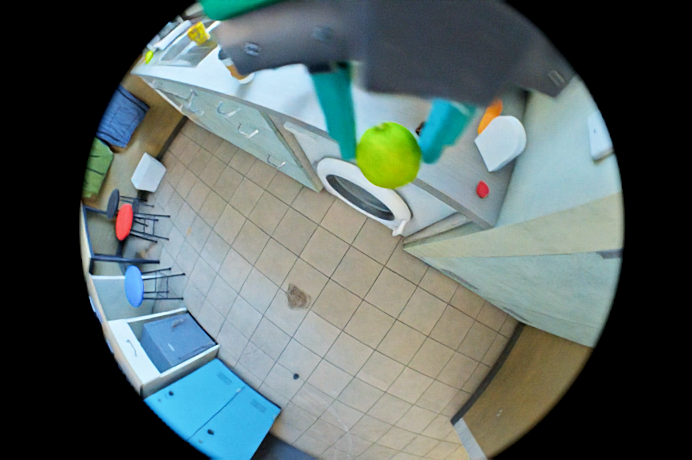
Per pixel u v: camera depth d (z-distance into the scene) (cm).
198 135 147.8
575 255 17.3
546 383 51.3
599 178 9.4
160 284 124.9
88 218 84.3
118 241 129.6
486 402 78.5
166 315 98.8
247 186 131.8
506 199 28.3
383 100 33.3
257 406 87.6
